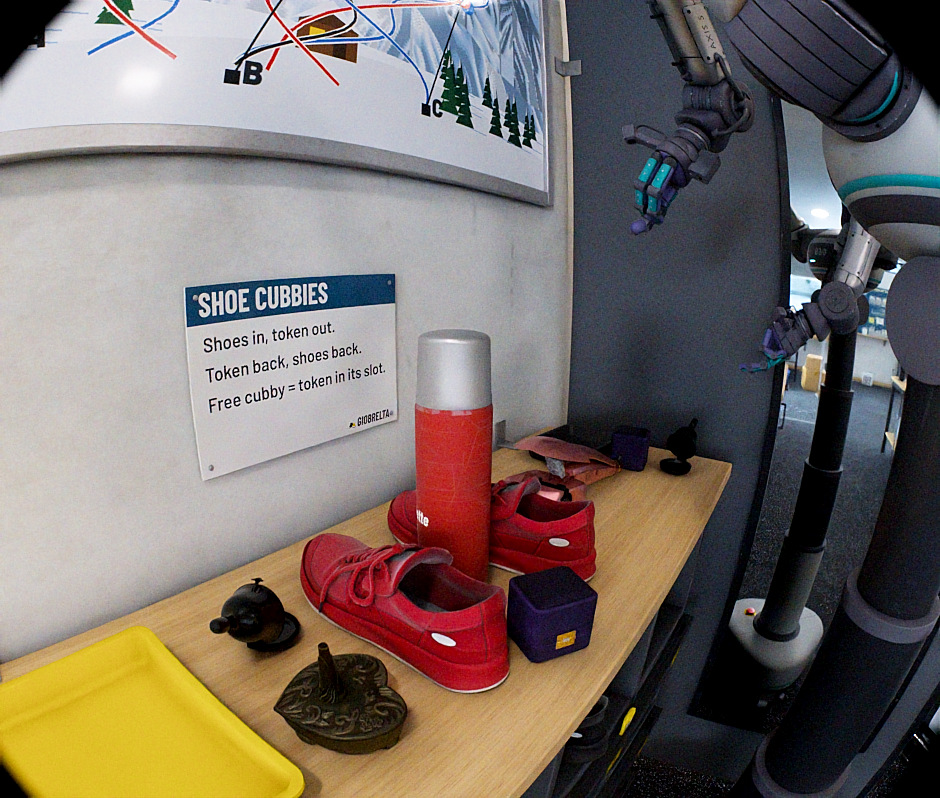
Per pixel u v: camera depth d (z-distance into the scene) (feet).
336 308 1.988
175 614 1.424
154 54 1.075
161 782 0.775
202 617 1.433
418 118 2.078
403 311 2.320
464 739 1.053
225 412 1.669
